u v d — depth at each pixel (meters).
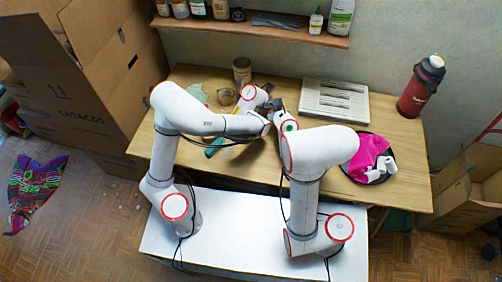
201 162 1.247
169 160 0.979
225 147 1.290
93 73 1.044
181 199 1.019
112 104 1.218
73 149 2.185
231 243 1.125
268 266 1.067
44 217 1.825
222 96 1.476
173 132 0.895
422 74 1.149
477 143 1.266
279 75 1.607
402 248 1.672
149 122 1.387
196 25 1.195
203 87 1.519
